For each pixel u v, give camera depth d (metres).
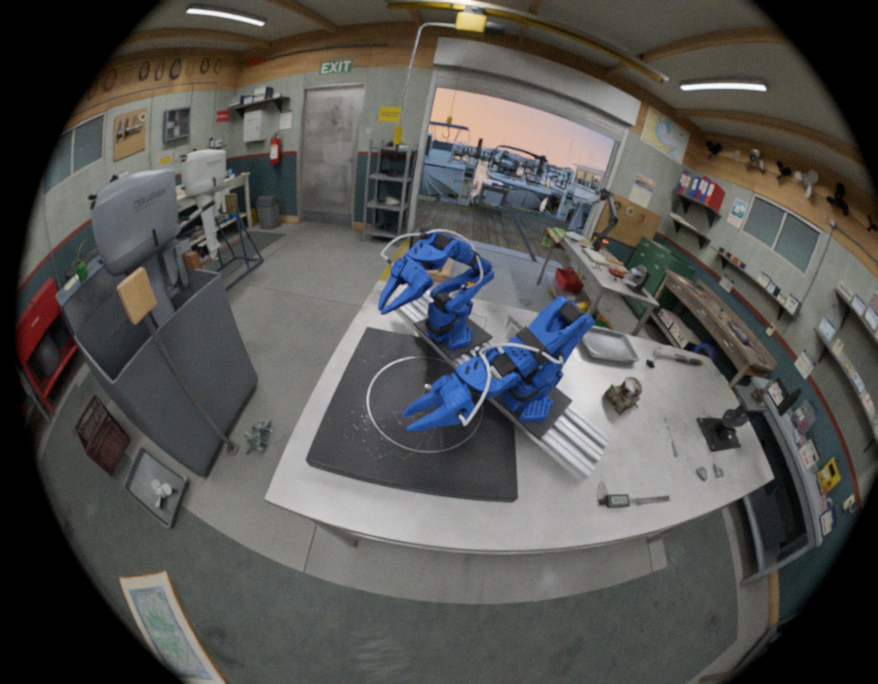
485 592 0.805
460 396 0.350
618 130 2.337
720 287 2.116
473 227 4.567
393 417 0.488
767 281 1.359
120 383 0.377
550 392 0.566
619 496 0.430
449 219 4.686
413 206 3.232
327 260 2.702
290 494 0.346
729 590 0.510
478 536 0.365
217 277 0.874
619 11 0.730
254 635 0.358
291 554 0.751
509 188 5.334
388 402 0.512
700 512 0.393
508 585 0.838
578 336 0.390
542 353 0.355
